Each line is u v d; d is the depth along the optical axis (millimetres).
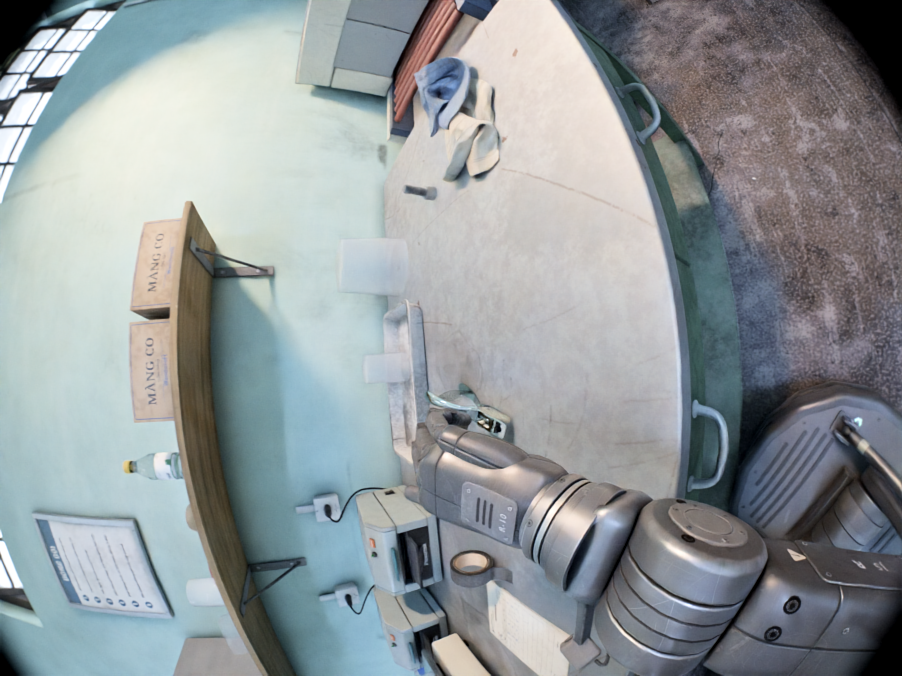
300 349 761
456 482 182
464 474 181
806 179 299
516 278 358
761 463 385
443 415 239
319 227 794
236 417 669
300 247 768
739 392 484
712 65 398
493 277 401
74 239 409
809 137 239
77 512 376
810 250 348
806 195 315
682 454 186
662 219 196
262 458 692
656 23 475
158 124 515
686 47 438
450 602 598
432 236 568
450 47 565
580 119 230
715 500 516
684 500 111
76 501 382
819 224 304
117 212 486
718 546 68
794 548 56
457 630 572
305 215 775
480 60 354
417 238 639
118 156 457
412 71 648
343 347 816
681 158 527
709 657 53
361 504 683
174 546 532
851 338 268
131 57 371
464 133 367
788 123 279
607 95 193
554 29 213
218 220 653
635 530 103
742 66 312
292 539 703
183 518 562
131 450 510
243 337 690
